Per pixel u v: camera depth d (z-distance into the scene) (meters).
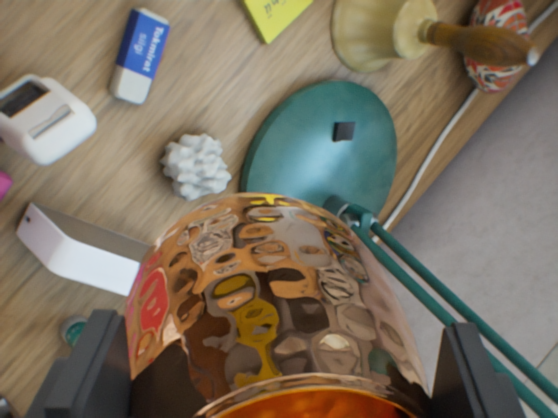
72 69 0.456
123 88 0.468
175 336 0.174
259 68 0.536
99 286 0.450
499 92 0.712
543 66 0.737
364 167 0.611
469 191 0.704
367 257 0.210
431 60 0.638
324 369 0.158
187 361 0.167
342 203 0.586
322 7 0.546
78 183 0.491
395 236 0.723
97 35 0.456
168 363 0.172
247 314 0.170
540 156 0.682
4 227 0.474
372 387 0.158
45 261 0.435
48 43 0.441
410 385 0.172
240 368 0.160
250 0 0.498
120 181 0.508
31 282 0.502
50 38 0.441
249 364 0.160
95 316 0.168
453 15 0.630
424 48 0.550
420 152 0.682
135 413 0.177
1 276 0.488
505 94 0.719
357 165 0.605
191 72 0.505
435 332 0.642
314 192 0.588
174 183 0.512
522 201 0.666
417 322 0.657
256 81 0.539
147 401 0.172
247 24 0.515
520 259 0.636
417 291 0.519
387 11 0.534
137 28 0.457
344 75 0.587
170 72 0.495
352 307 0.177
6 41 0.428
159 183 0.528
